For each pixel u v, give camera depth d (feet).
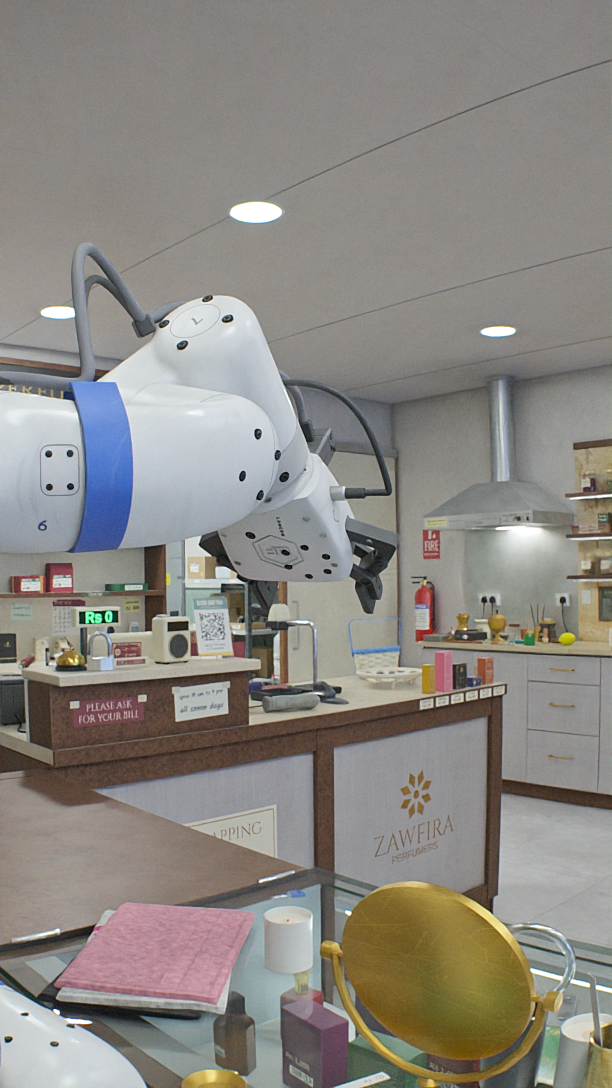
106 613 8.223
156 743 7.310
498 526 18.199
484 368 17.497
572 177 8.491
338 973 1.973
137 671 7.106
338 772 8.864
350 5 5.605
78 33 5.802
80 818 5.374
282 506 2.147
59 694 6.781
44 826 5.155
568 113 7.107
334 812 8.724
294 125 7.571
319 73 6.631
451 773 10.057
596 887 11.339
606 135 7.460
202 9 5.621
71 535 1.452
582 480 16.903
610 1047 2.051
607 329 14.336
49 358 15.421
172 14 5.663
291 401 19.214
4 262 10.834
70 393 1.475
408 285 12.323
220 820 7.871
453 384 19.058
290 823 8.422
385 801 9.311
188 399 1.680
